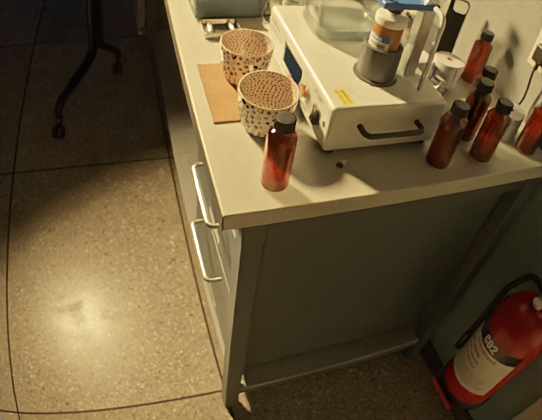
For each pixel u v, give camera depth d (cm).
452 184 84.5
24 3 267.7
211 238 118.0
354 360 135.5
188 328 145.1
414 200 87.9
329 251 95.9
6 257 144.8
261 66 88.3
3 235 150.7
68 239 157.8
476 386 106.0
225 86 90.3
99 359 129.4
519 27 101.9
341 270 102.8
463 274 121.9
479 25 113.7
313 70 82.8
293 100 83.0
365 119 79.6
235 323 94.3
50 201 167.6
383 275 111.7
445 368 118.5
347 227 92.4
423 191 82.5
